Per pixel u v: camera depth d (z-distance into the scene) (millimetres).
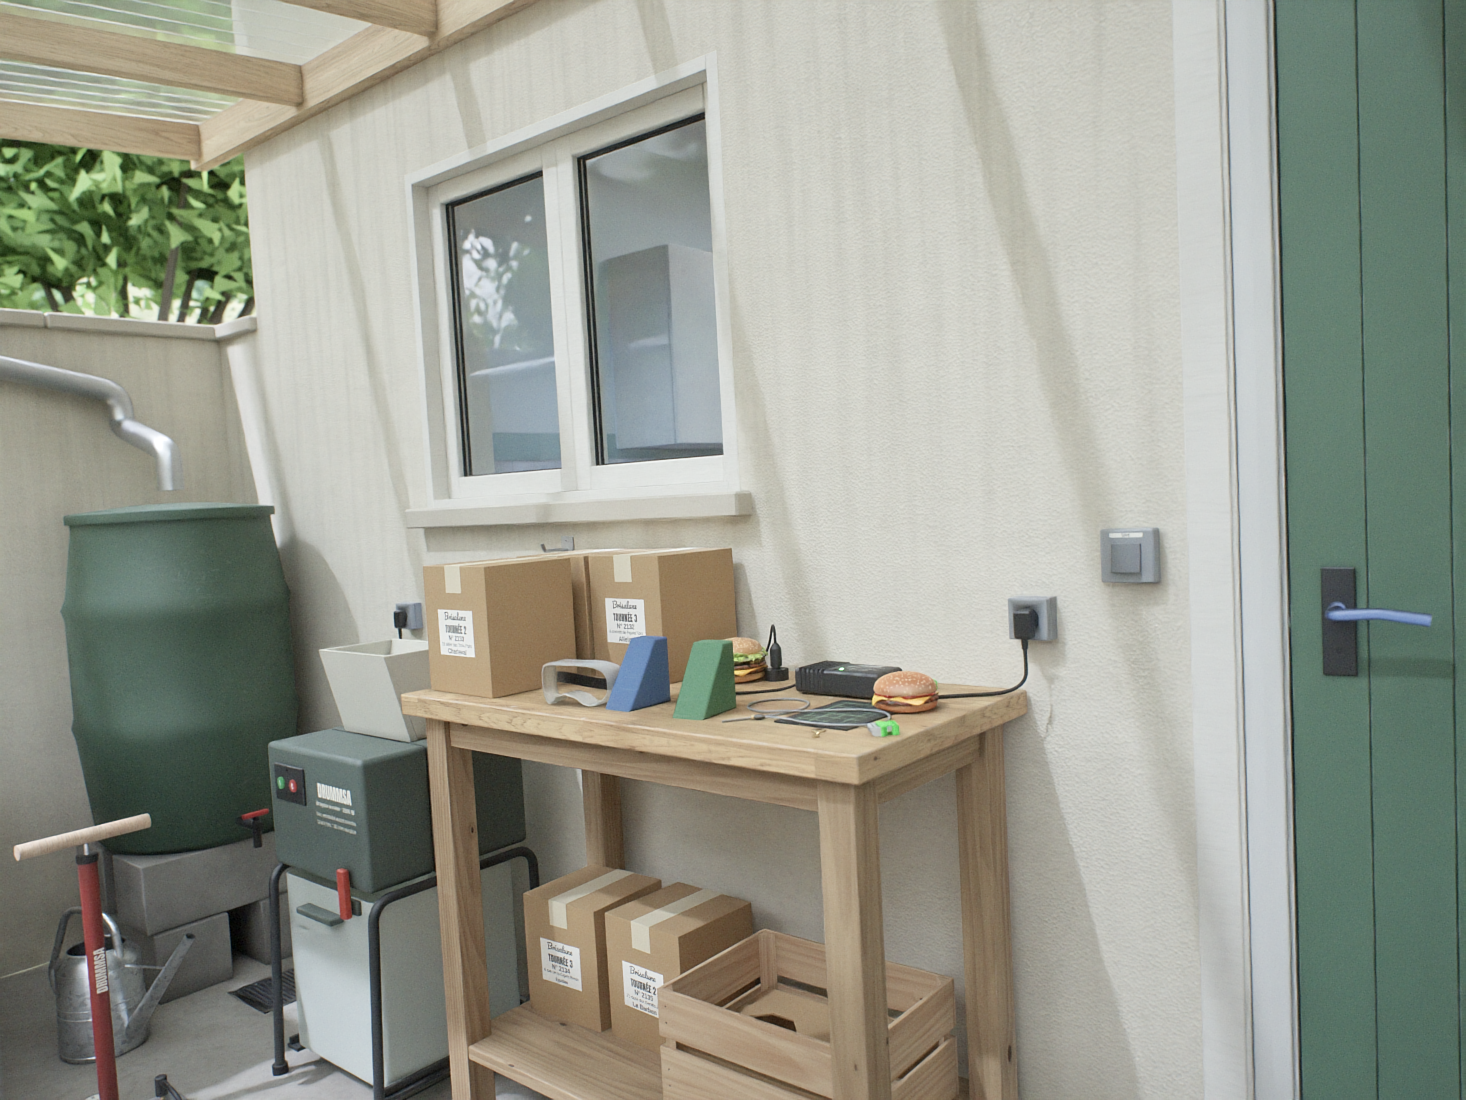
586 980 2125
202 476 3448
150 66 2674
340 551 3125
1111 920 1732
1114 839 1718
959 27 1776
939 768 1653
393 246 2838
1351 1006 1534
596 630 2138
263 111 3116
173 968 2498
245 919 3066
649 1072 1957
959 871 1902
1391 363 1441
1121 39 1613
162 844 2854
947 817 1909
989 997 1778
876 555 1960
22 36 2465
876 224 1905
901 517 1920
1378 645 1477
